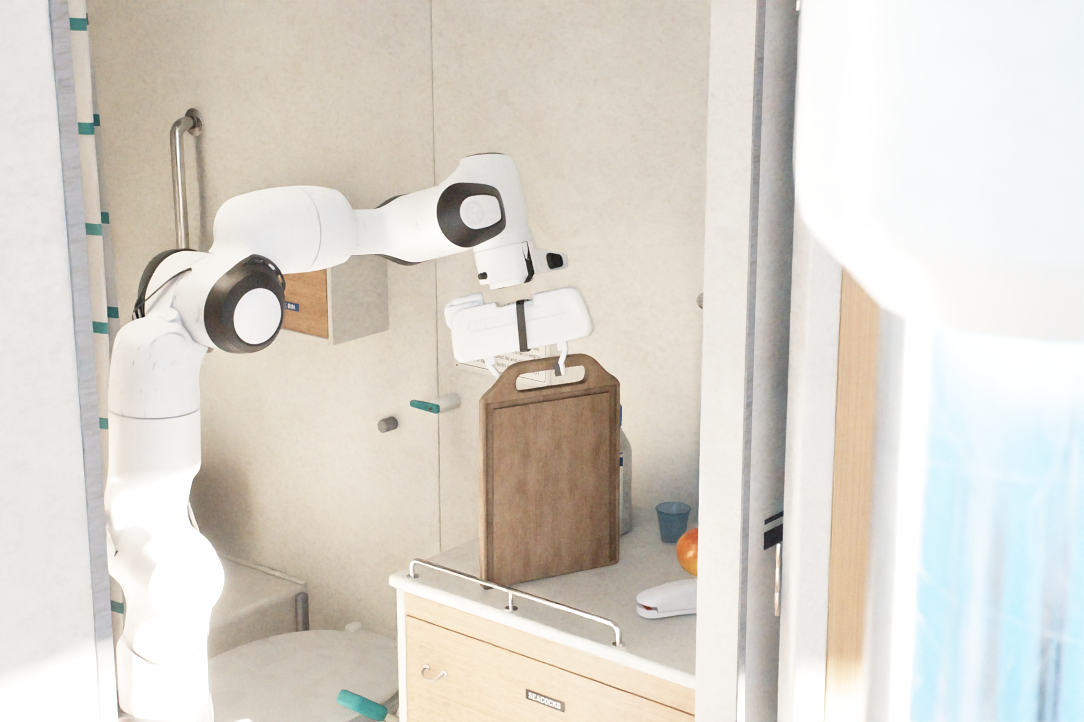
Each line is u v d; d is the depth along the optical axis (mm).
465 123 3109
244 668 3209
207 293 2265
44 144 1353
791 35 2101
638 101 2874
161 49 3557
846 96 223
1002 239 213
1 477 1373
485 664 2684
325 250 2382
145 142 3645
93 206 3010
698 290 2877
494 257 2604
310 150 3358
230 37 3428
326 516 3540
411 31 3142
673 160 2855
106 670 1477
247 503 3681
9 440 1373
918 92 215
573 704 2590
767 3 2052
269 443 3601
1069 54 205
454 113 3120
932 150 215
